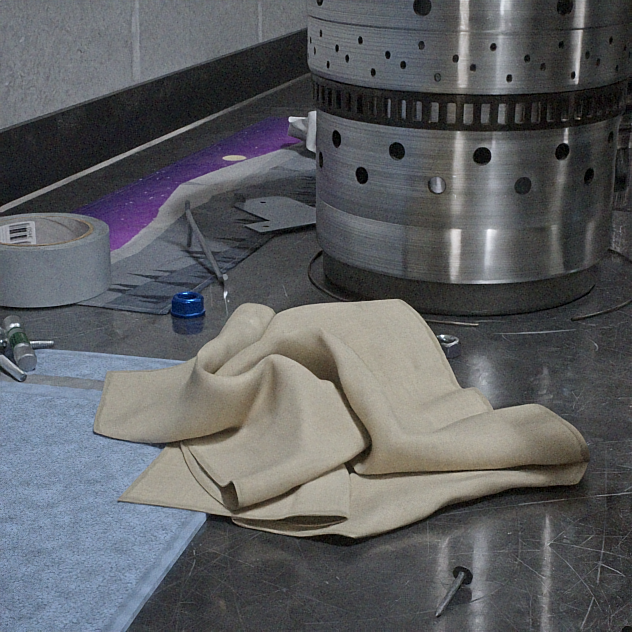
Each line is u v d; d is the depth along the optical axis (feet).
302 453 2.100
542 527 2.063
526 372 2.705
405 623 1.799
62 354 2.769
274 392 2.274
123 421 2.374
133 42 4.848
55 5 4.248
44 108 4.256
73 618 1.788
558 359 2.777
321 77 3.069
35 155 4.158
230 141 5.018
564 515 2.102
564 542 2.017
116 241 3.653
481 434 2.199
